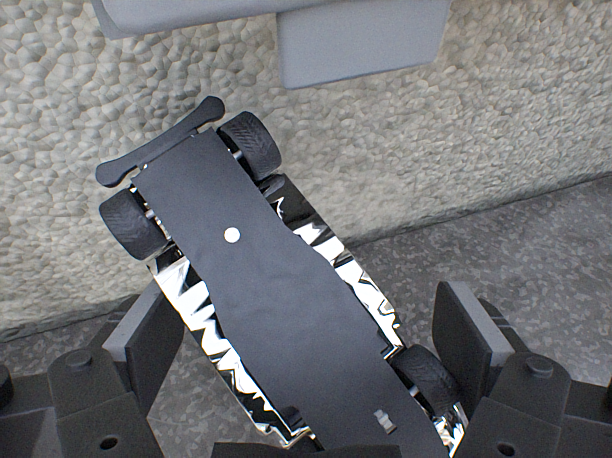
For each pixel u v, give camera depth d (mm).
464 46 158
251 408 107
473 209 260
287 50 72
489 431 65
